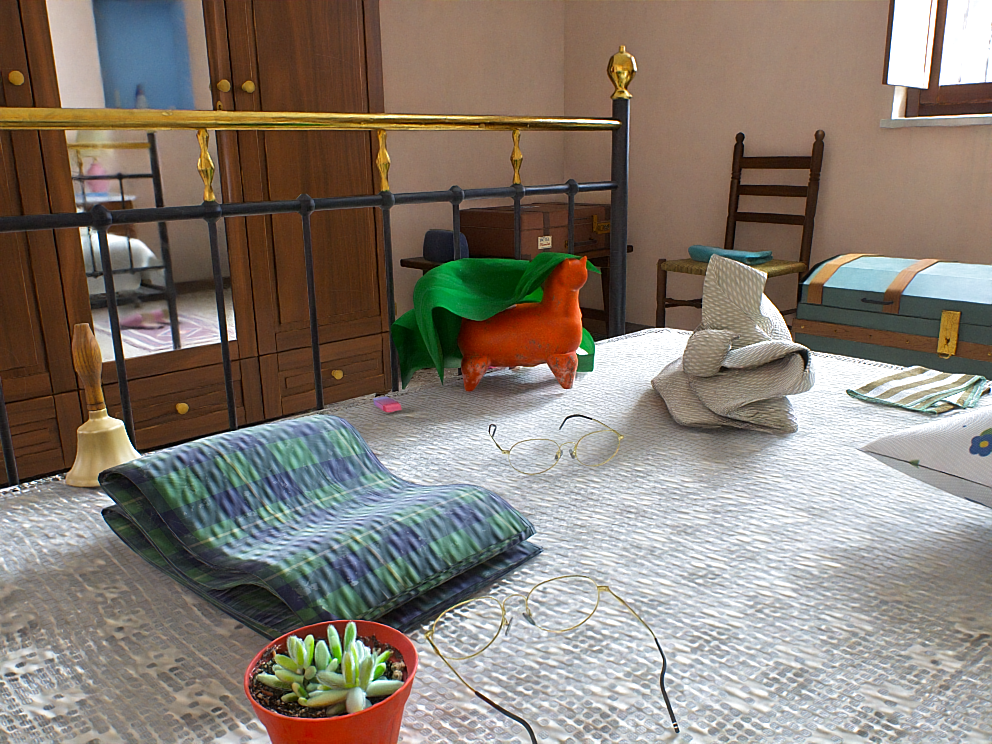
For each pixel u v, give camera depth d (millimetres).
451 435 1015
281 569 573
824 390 1144
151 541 669
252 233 2395
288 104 2401
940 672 543
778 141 3244
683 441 978
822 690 514
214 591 623
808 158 3079
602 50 3773
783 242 3308
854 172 3053
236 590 623
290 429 788
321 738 407
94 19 2030
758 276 1111
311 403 2629
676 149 3587
